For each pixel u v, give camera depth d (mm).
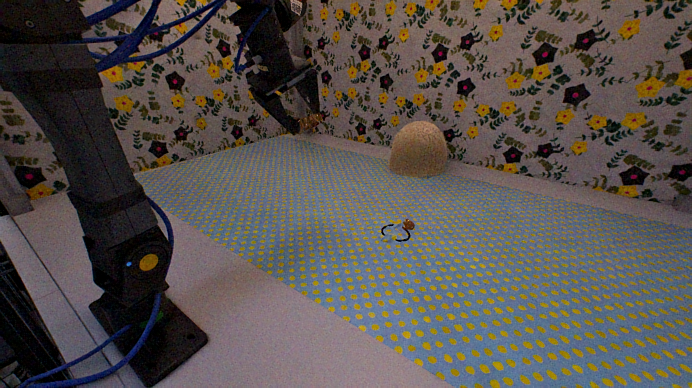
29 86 216
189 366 332
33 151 675
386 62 1050
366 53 1082
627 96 721
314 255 523
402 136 874
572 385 321
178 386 311
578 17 719
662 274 496
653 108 702
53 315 395
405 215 665
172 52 859
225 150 1097
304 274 476
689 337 381
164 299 372
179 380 317
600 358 351
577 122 796
